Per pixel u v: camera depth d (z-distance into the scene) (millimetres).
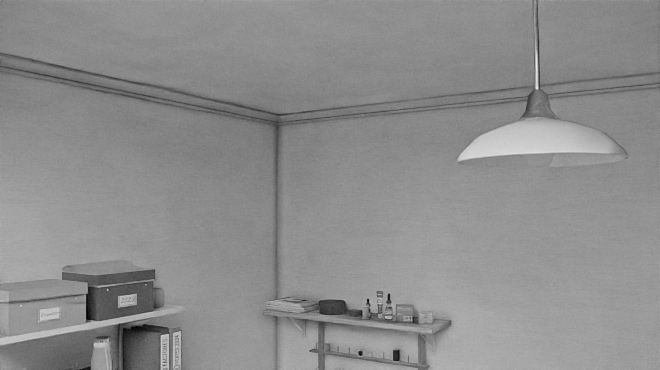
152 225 2397
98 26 1586
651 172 2165
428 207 2642
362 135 2843
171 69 2077
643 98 2190
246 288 2874
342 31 1648
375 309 2763
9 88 1907
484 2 1416
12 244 1901
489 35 1684
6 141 1894
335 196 2910
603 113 2265
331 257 2907
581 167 2300
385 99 2651
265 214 3016
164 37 1694
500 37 1703
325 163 2950
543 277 2359
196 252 2600
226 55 1896
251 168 2934
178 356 2176
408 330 2429
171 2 1410
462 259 2546
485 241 2495
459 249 2555
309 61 1977
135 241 2322
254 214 2943
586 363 2256
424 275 2638
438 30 1639
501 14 1503
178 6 1438
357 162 2851
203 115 2663
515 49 1829
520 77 2213
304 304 2775
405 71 2121
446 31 1648
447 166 2602
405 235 2697
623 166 2218
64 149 2072
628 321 2184
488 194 2497
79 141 2124
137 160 2343
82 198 2127
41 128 2000
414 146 2692
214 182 2710
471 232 2530
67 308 1801
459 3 1424
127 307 1991
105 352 1943
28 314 1694
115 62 1972
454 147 2589
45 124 2013
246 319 2866
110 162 2234
